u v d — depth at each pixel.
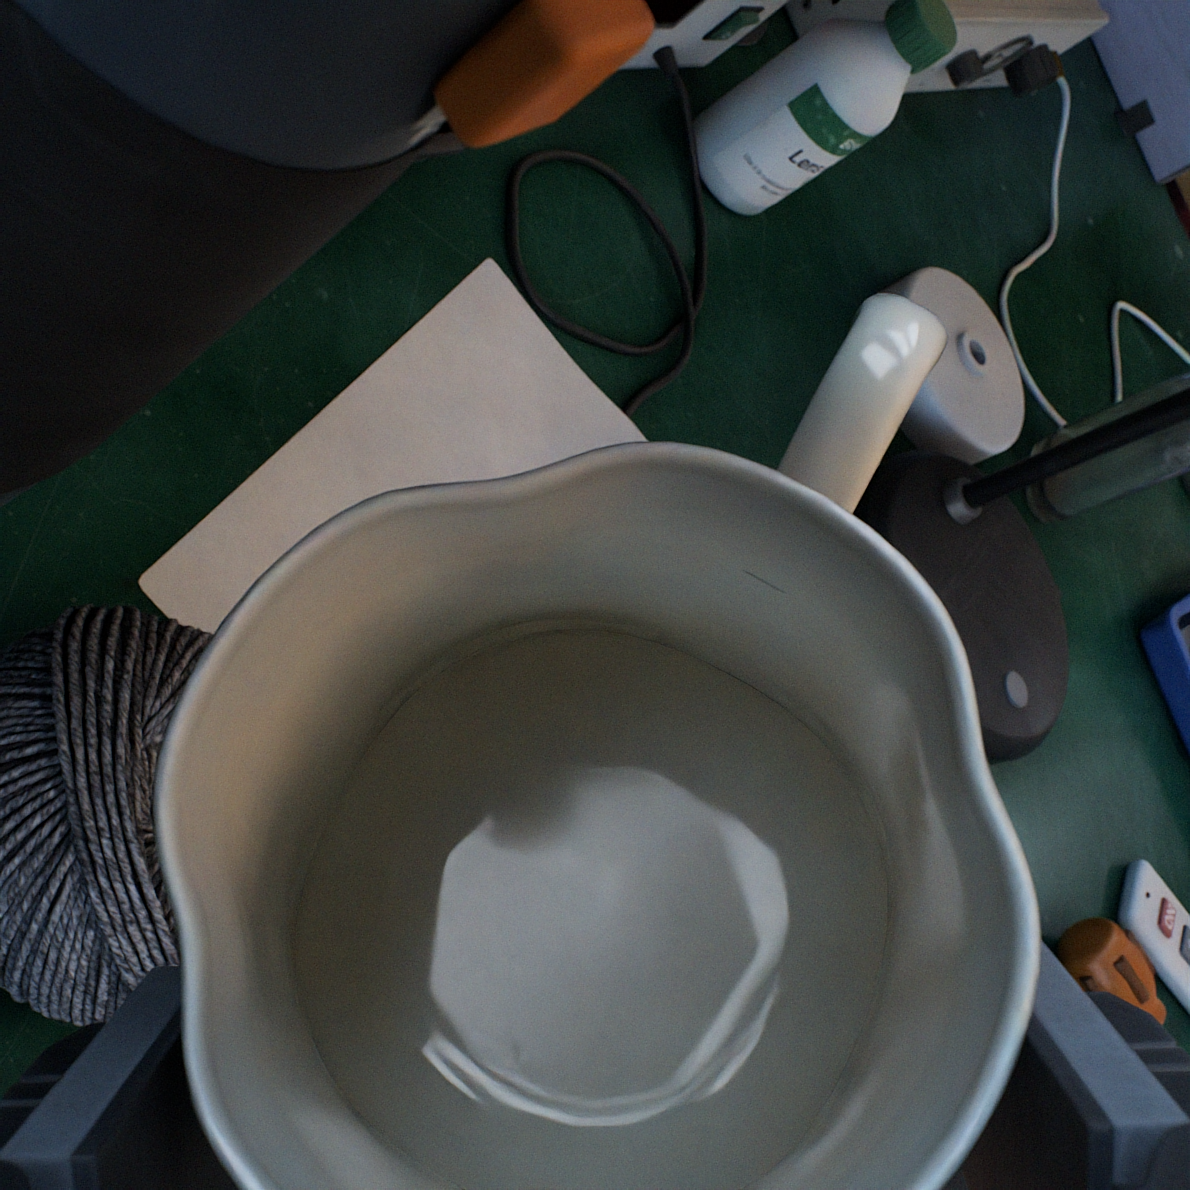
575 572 0.146
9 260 0.089
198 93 0.077
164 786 0.114
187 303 0.096
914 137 0.818
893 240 0.766
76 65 0.076
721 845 0.196
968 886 0.117
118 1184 0.099
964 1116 0.106
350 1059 0.183
